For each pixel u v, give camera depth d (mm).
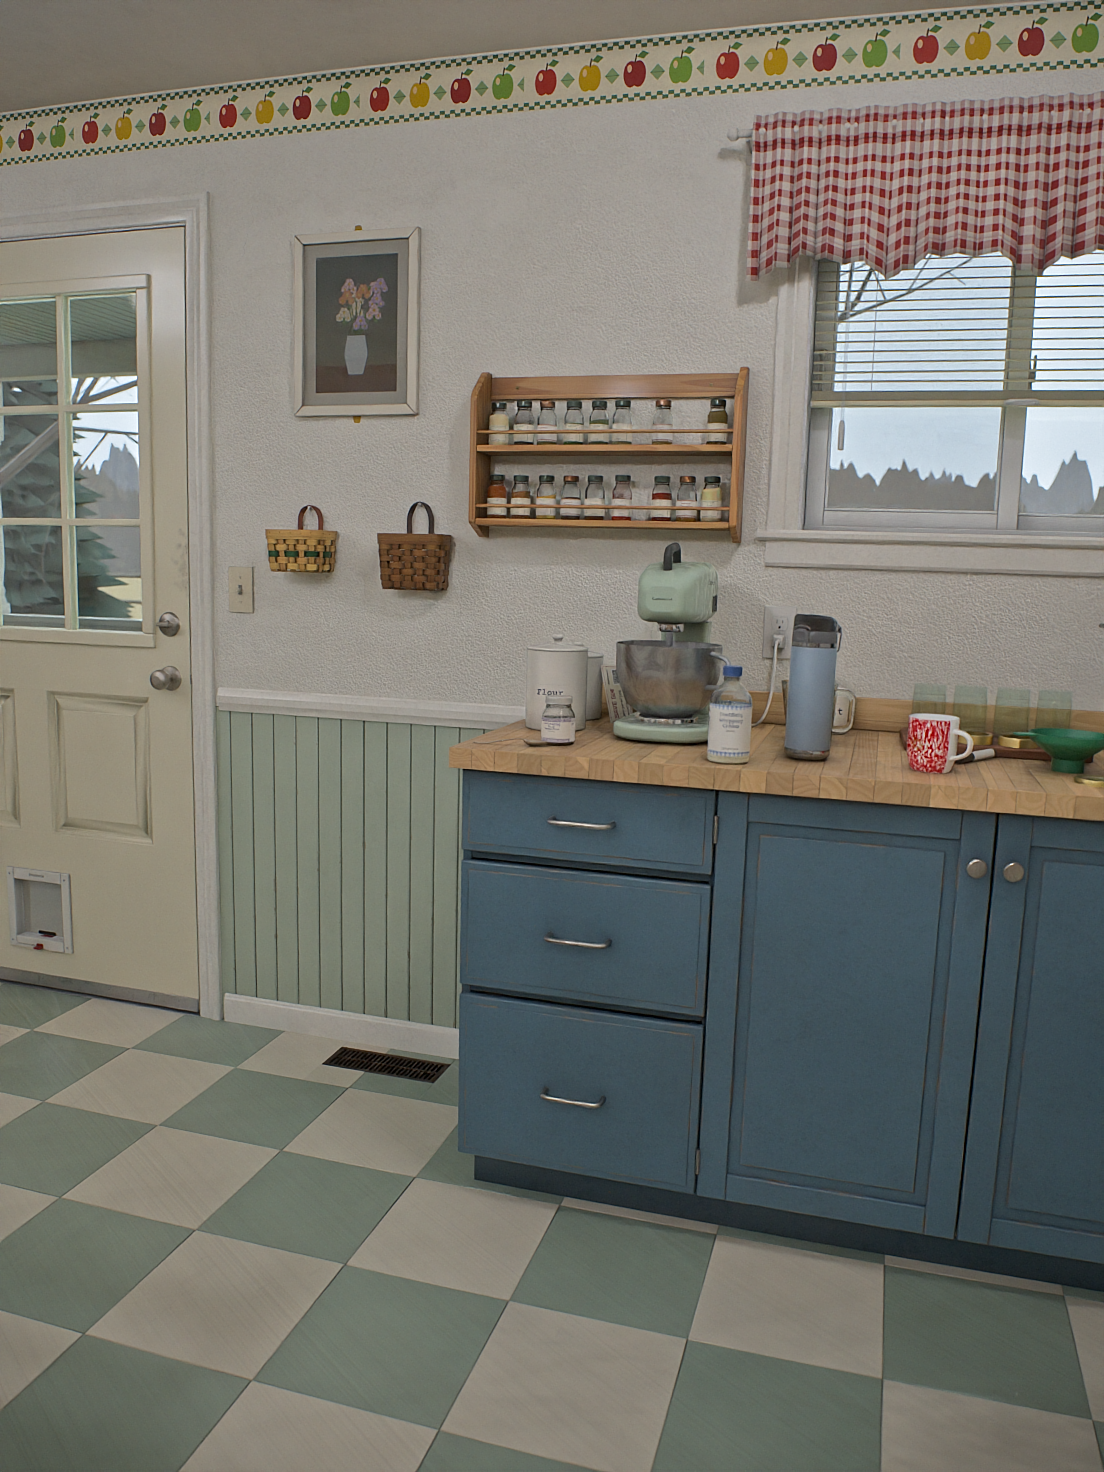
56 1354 1673
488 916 2039
